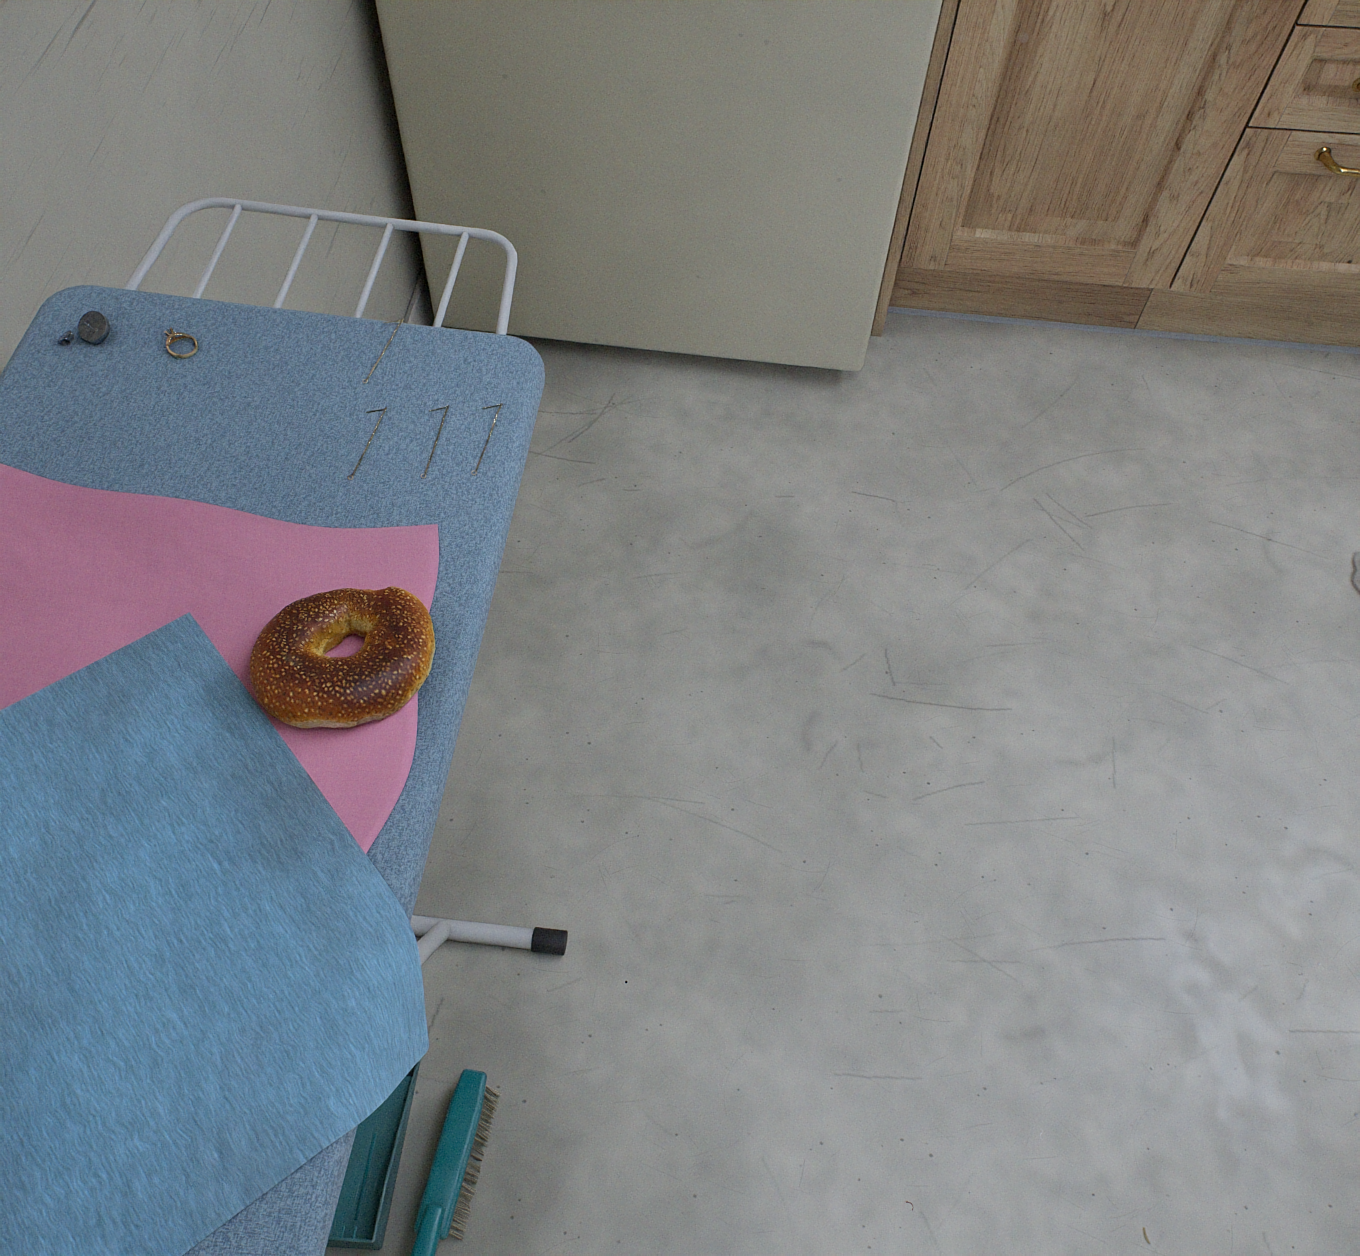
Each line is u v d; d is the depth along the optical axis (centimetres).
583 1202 138.0
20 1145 59.7
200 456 83.6
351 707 70.5
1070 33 169.8
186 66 121.5
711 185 178.4
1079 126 180.4
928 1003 151.3
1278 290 199.9
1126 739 172.8
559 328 204.0
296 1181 59.3
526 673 175.2
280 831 68.7
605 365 209.6
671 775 167.0
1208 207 189.1
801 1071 146.4
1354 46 167.9
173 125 119.9
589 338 205.0
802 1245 136.5
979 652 179.9
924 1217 138.5
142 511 80.7
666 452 199.3
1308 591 188.1
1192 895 160.4
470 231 100.1
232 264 135.3
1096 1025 150.8
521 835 161.5
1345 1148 144.5
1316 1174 142.9
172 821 68.8
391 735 72.3
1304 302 209.2
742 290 193.2
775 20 158.0
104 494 81.4
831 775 167.9
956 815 165.3
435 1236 129.7
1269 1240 139.0
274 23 140.5
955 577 187.3
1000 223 195.4
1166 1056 149.2
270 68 140.5
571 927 154.9
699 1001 150.4
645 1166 140.2
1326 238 191.6
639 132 172.9
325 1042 62.5
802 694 174.9
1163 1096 146.6
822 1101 144.6
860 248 184.4
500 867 159.0
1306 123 177.0
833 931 155.8
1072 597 186.0
